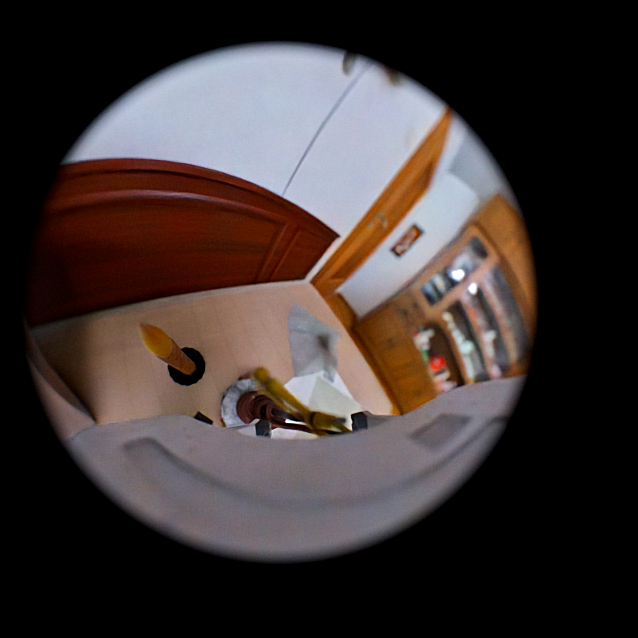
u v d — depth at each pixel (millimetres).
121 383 82
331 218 399
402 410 908
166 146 58
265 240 294
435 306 716
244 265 330
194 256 218
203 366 164
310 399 227
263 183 199
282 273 475
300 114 80
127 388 85
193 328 210
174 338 179
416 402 764
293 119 89
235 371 204
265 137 112
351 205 374
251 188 161
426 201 632
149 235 125
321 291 1161
